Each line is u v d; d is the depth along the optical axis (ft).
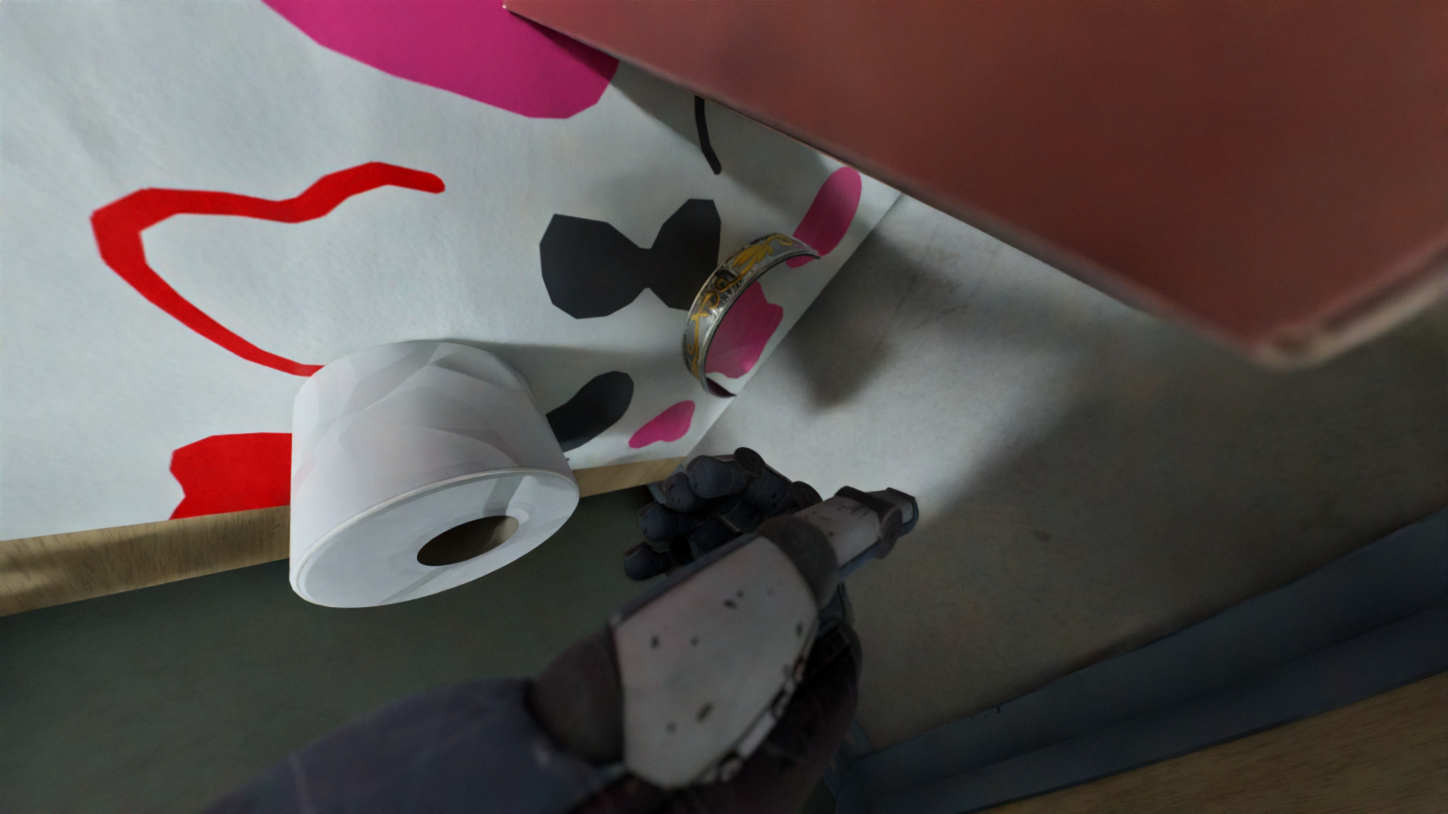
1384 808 0.332
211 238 0.260
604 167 0.398
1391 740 0.364
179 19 0.192
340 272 0.323
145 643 0.439
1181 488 0.587
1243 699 0.495
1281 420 0.522
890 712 0.864
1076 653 0.662
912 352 0.859
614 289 0.533
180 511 0.383
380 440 0.311
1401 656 0.405
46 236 0.214
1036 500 0.708
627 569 0.298
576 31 0.188
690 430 1.111
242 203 0.258
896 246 0.887
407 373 0.367
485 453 0.341
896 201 0.888
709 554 0.178
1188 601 0.577
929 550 0.825
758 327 0.893
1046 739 0.656
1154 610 0.601
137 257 0.244
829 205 0.703
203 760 0.407
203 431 0.344
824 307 1.002
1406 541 0.432
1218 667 0.531
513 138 0.330
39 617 0.403
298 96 0.239
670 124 0.407
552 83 0.317
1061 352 0.690
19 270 0.216
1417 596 0.424
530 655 0.709
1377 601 0.444
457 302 0.408
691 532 0.341
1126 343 0.633
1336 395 0.490
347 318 0.353
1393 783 0.340
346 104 0.254
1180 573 0.584
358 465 0.295
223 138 0.232
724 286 0.616
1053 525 0.690
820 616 0.195
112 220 0.226
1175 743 0.513
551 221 0.407
